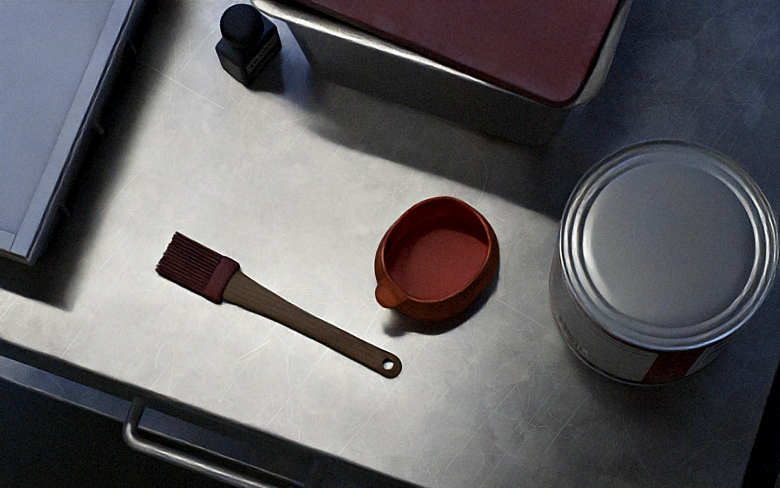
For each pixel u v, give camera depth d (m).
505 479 1.329
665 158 1.233
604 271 1.214
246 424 1.347
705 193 1.226
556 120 1.301
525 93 1.185
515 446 1.335
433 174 1.391
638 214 1.224
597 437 1.335
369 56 1.281
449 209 1.369
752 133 1.390
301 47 1.340
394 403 1.347
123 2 1.347
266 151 1.401
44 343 1.369
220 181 1.396
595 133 1.395
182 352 1.363
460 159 1.394
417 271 1.369
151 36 1.429
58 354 1.366
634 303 1.208
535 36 1.190
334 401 1.349
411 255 1.373
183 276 1.371
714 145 1.389
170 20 1.432
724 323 1.203
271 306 1.360
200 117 1.411
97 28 1.348
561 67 1.183
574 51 1.186
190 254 1.372
